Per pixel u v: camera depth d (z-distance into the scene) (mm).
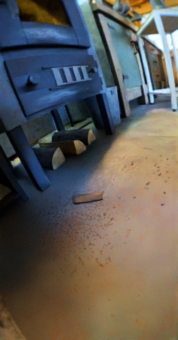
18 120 310
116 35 694
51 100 356
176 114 720
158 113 824
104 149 548
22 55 266
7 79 259
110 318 114
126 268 171
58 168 525
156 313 103
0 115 272
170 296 115
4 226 322
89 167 461
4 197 375
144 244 195
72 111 1137
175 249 168
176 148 401
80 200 326
